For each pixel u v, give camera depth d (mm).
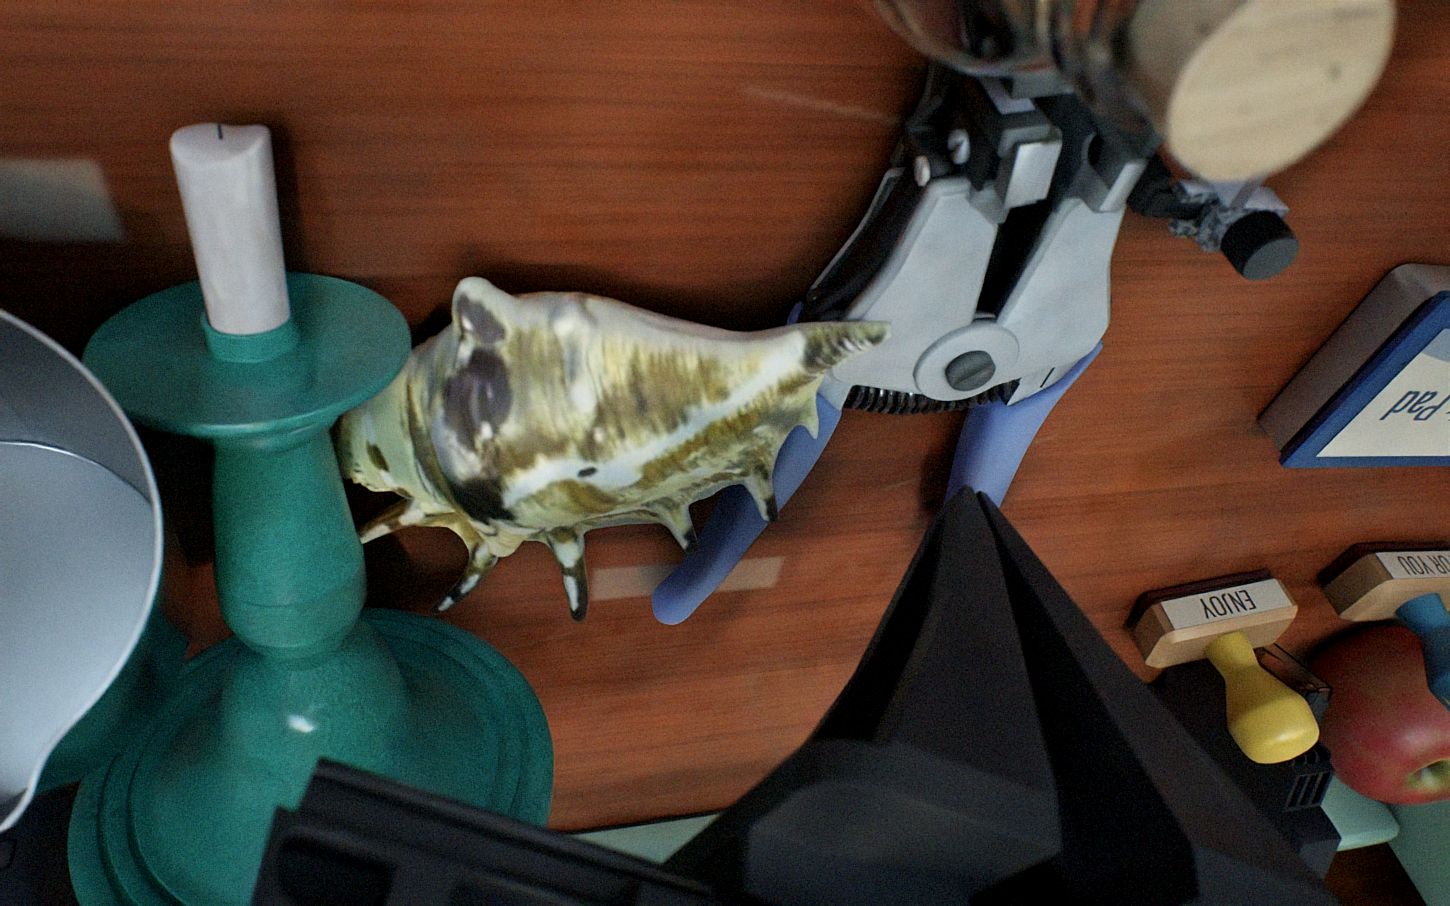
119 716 147
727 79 172
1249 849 120
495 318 172
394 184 175
